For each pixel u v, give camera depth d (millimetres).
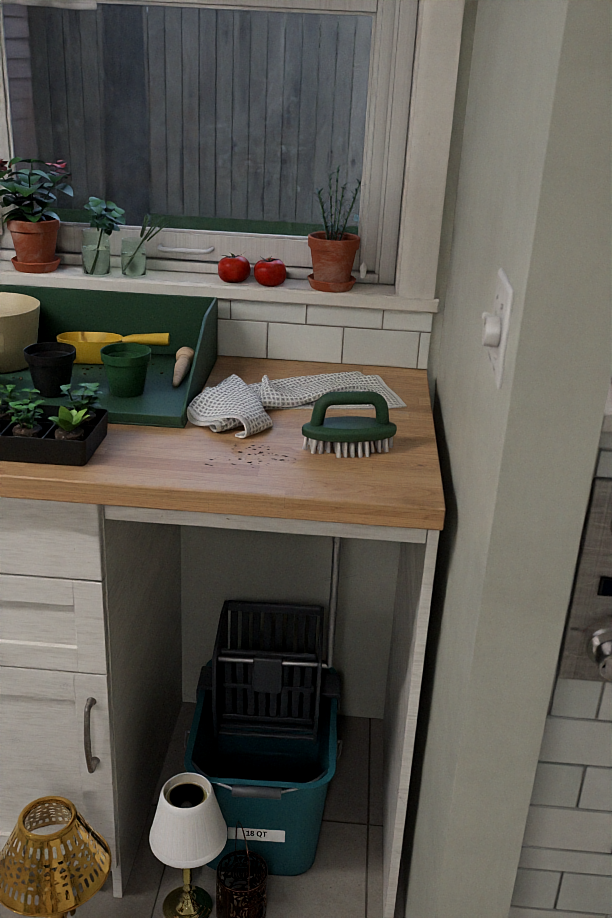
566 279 925
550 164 882
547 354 958
